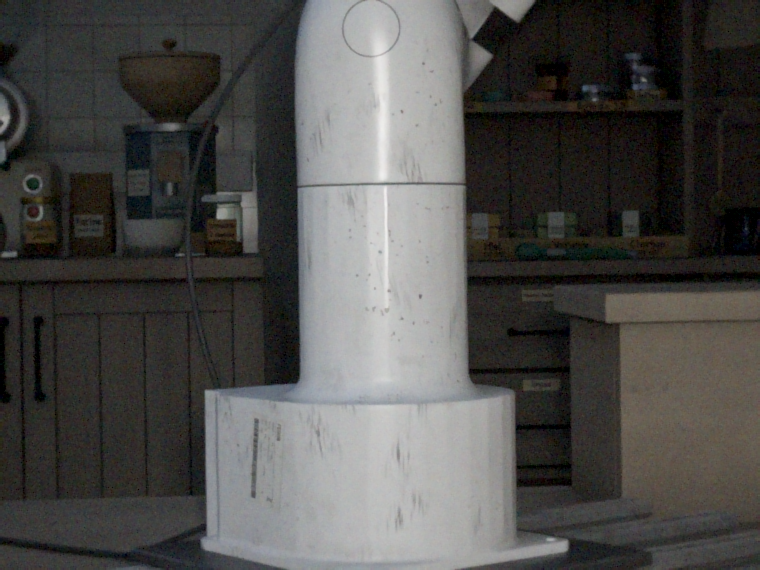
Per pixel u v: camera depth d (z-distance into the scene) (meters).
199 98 3.810
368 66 0.835
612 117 4.083
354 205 0.841
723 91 4.108
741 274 4.124
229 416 0.875
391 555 0.821
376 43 0.834
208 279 3.469
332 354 0.848
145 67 3.746
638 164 4.096
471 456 0.833
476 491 0.836
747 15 4.038
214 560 0.860
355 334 0.842
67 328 3.433
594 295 1.130
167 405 3.452
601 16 4.081
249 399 0.861
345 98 0.839
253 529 0.861
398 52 0.835
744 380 1.113
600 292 1.118
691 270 3.698
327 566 0.813
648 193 4.099
